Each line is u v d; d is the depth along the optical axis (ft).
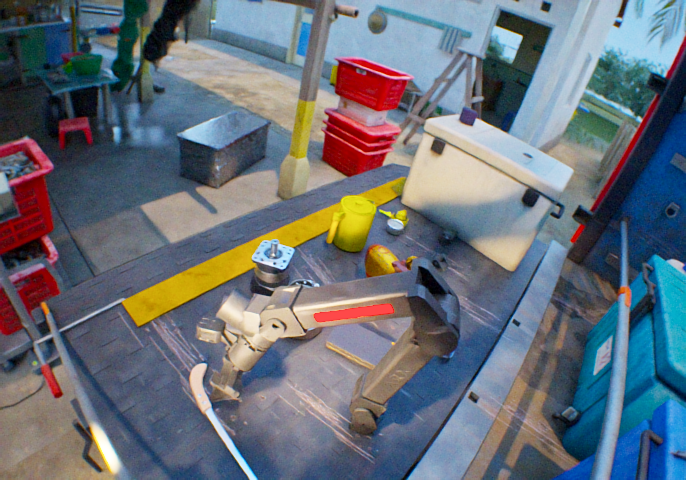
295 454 2.171
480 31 14.311
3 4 10.729
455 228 4.652
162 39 9.295
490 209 4.224
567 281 4.548
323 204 4.577
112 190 7.773
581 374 3.165
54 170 7.891
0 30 10.337
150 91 12.386
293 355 2.764
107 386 2.162
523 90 23.009
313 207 4.485
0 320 3.744
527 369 3.159
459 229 4.618
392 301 1.574
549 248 5.153
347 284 1.751
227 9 23.773
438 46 15.610
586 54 14.223
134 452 1.896
